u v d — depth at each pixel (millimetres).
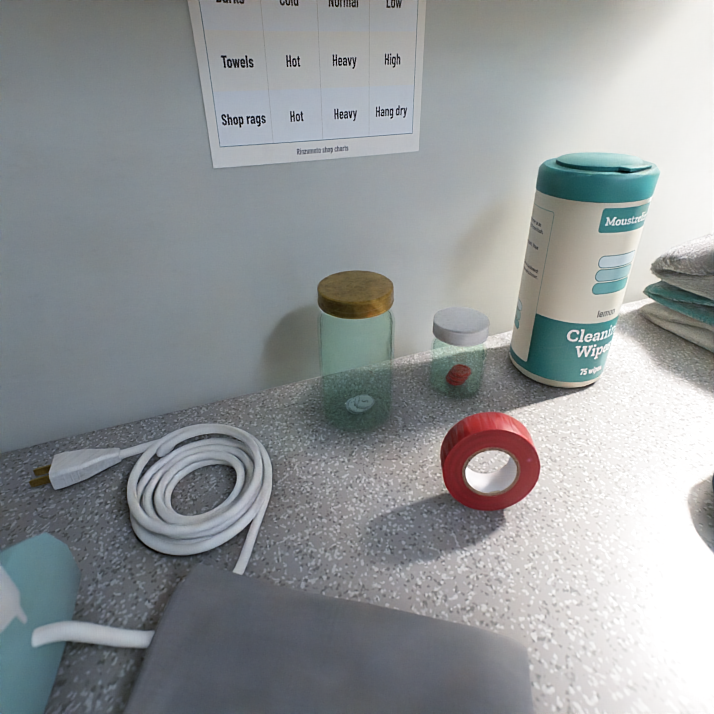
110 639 250
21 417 434
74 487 388
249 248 445
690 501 367
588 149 546
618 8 487
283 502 370
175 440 392
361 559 326
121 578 318
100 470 398
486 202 524
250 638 258
